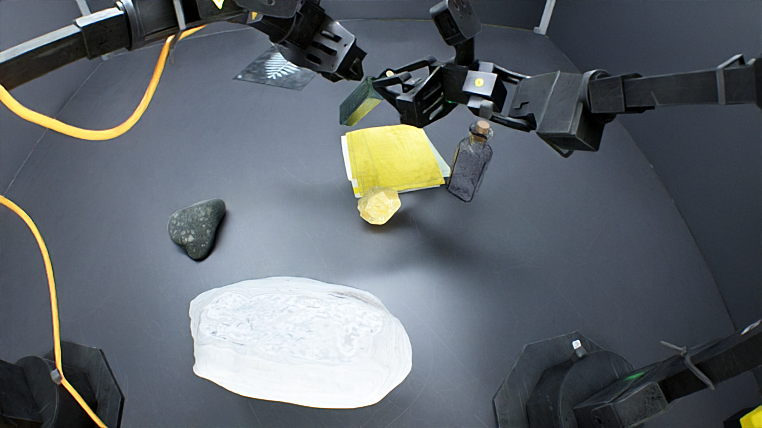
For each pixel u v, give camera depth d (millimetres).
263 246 475
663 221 500
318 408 346
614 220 502
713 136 412
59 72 703
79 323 385
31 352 345
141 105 238
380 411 345
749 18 286
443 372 371
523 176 559
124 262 451
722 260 403
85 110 719
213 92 716
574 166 578
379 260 463
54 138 655
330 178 552
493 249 472
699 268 436
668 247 466
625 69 630
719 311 382
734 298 370
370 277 448
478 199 527
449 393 356
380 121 639
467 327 405
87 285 423
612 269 446
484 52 836
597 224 498
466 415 339
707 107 416
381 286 440
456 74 347
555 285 435
